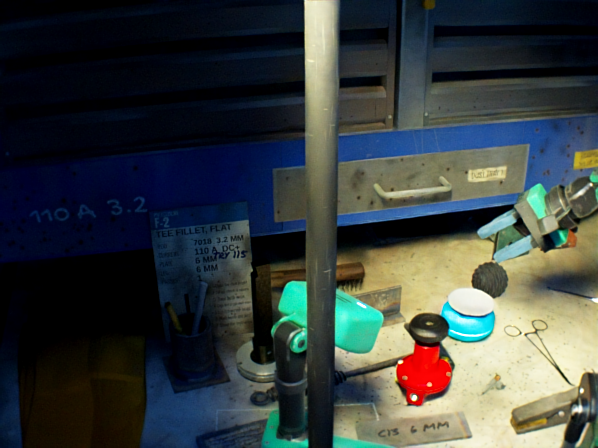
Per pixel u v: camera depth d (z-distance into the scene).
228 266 1.064
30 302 1.143
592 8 1.094
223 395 0.955
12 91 0.916
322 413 0.494
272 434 0.726
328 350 0.471
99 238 1.021
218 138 1.031
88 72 0.936
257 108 1.022
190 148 1.009
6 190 0.953
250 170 1.040
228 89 1.042
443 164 1.116
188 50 1.002
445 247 1.336
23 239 0.990
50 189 0.971
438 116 1.105
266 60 0.996
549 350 1.038
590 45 1.121
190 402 0.938
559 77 1.148
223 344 1.063
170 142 1.017
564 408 0.866
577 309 1.135
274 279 1.157
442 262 1.286
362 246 1.341
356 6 0.996
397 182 1.108
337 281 1.186
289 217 1.084
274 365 0.992
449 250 1.326
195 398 0.946
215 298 1.067
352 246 1.341
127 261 1.281
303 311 0.696
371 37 1.065
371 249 1.331
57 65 0.934
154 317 1.122
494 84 1.110
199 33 0.956
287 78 1.019
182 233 1.039
